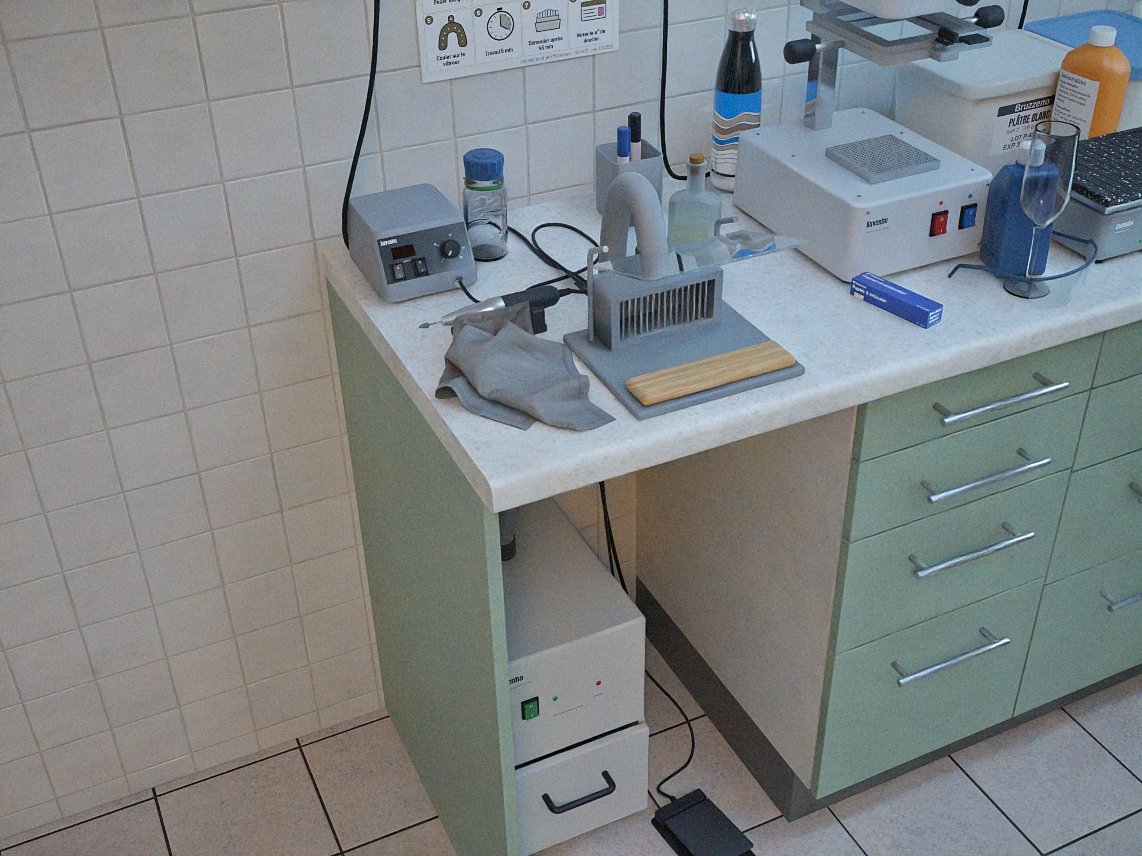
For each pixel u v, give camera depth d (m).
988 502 1.785
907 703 1.951
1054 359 1.691
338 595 2.138
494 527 1.419
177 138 1.649
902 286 1.691
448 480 1.500
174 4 1.567
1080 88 1.833
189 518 1.940
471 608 1.555
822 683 1.867
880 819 2.093
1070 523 1.898
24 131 1.566
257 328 1.831
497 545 1.434
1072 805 2.109
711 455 2.000
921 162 1.705
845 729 1.914
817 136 1.822
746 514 1.943
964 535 1.799
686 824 2.049
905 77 1.951
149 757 2.137
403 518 1.774
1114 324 1.659
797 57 1.579
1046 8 2.164
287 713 2.220
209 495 1.935
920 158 1.716
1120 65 1.803
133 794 2.164
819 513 1.746
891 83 2.102
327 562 2.094
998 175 1.667
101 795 2.134
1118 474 1.888
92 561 1.905
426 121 1.785
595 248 1.479
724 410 1.455
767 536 1.900
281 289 1.817
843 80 2.057
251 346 1.842
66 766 2.072
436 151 1.814
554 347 1.548
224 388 1.856
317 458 1.985
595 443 1.406
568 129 1.887
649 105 1.926
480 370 1.482
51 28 1.521
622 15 1.833
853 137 1.816
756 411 1.462
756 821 2.094
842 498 1.683
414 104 1.764
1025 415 1.723
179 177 1.675
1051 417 1.750
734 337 1.566
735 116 1.874
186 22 1.583
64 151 1.597
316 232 1.796
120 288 1.715
